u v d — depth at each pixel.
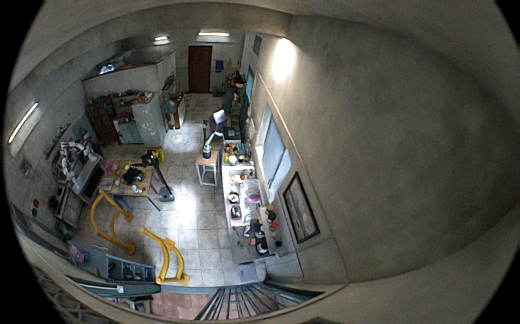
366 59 0.567
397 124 0.465
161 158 3.266
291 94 1.379
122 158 2.933
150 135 3.184
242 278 1.749
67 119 1.346
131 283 0.884
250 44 3.423
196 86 5.773
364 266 0.534
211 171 3.530
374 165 0.585
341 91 0.773
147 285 1.109
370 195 0.594
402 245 0.375
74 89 1.426
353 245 0.644
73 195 1.280
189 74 5.253
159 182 2.914
